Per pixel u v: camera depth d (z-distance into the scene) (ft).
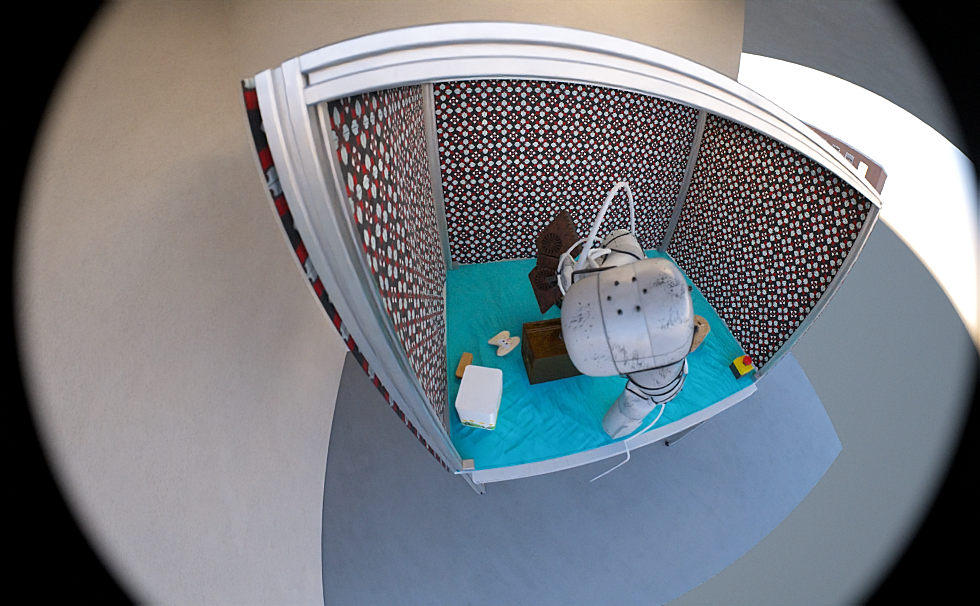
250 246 2.947
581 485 3.884
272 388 3.079
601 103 2.847
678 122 3.018
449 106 2.714
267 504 2.058
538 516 3.511
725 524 2.668
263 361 3.007
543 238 2.687
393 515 3.413
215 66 1.478
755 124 0.416
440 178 3.170
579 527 3.297
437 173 3.123
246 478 1.923
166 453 0.920
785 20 1.534
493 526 3.392
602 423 2.345
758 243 2.495
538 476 4.071
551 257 2.691
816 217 1.572
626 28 2.427
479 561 2.901
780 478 2.898
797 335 1.862
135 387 0.809
